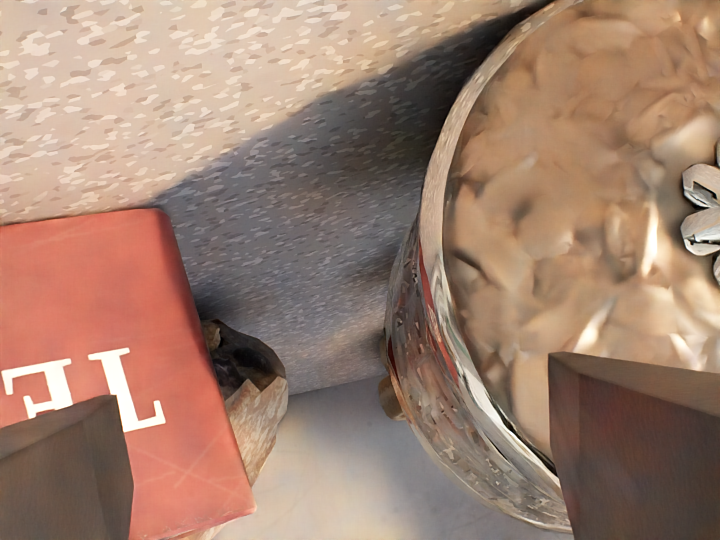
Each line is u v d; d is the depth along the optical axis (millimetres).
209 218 312
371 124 279
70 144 231
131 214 280
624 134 212
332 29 219
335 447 749
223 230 327
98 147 238
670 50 219
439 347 222
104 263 272
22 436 95
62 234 268
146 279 276
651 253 205
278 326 494
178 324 277
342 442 753
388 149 303
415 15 224
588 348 208
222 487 269
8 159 228
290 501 714
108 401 113
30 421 103
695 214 204
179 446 266
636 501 92
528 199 214
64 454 97
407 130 292
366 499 749
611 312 207
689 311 203
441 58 251
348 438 757
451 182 222
